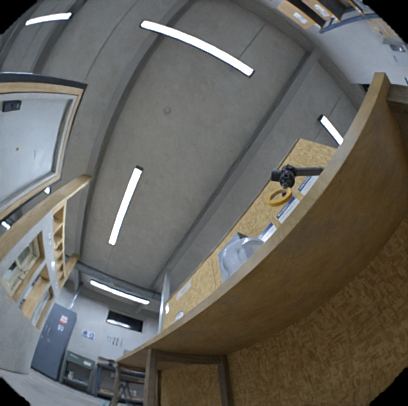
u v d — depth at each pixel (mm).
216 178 2530
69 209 2654
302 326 598
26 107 619
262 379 551
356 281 480
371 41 453
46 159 1172
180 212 2792
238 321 537
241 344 742
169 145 2254
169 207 2736
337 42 910
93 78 1654
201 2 1156
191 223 2910
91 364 1992
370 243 389
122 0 973
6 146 600
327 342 435
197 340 642
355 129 234
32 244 1219
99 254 3228
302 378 395
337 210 306
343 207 304
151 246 3137
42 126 902
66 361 1706
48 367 1299
